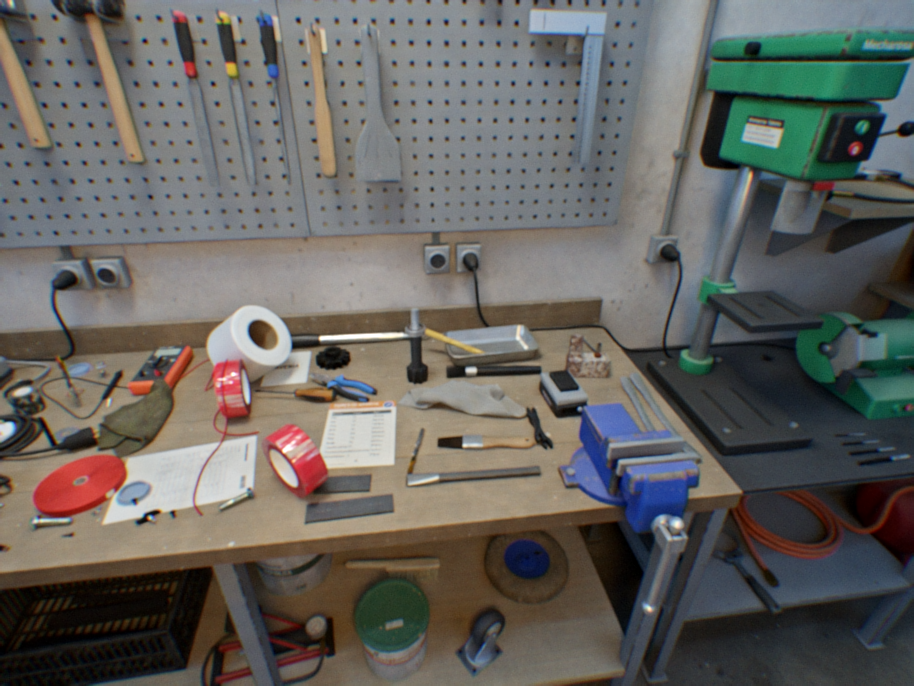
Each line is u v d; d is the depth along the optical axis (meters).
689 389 1.299
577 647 1.348
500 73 1.110
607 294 1.483
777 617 1.629
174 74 1.029
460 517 0.849
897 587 1.395
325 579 1.523
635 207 1.359
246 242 1.265
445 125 1.148
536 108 1.156
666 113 1.246
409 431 1.047
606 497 0.872
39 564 0.768
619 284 1.472
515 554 1.558
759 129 1.016
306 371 1.247
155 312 1.324
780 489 1.053
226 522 0.839
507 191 1.243
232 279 1.307
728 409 1.224
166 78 1.031
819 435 1.194
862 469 1.094
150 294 1.298
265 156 1.129
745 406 1.235
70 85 1.015
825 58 0.846
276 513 0.856
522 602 1.438
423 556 1.595
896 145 1.372
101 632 1.371
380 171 1.124
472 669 1.295
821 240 1.490
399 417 1.088
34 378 1.182
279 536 0.814
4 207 1.109
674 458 0.760
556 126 1.182
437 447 1.004
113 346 1.313
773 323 1.047
